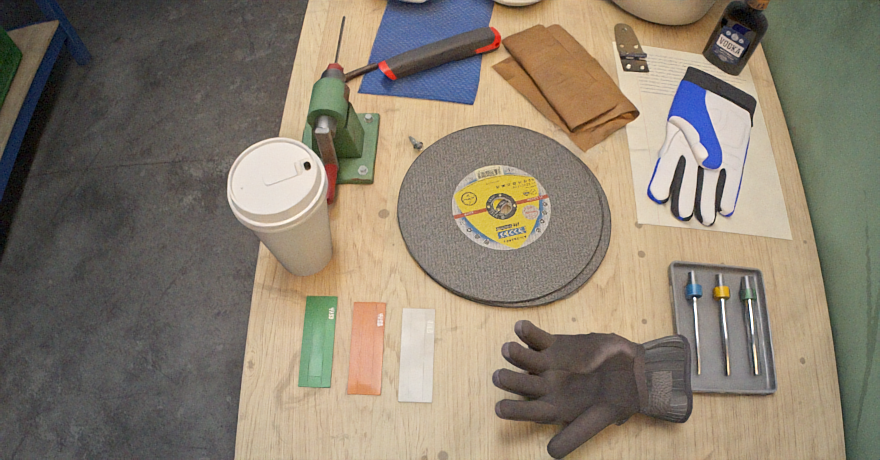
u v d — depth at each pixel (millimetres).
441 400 601
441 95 693
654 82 711
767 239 657
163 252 1568
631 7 718
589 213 642
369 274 633
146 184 1625
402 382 602
